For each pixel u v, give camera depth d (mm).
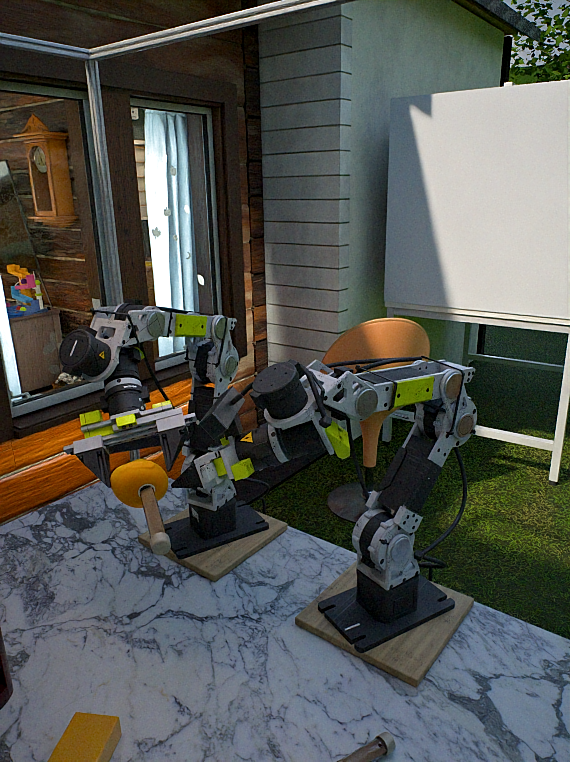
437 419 956
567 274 2647
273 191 3167
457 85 3834
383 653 930
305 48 2836
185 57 2630
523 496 2865
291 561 1190
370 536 946
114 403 909
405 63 3238
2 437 2216
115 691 888
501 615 1030
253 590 1106
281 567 1171
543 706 850
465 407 955
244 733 816
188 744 801
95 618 1041
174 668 929
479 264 2853
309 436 785
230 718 840
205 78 2709
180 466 3072
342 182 2940
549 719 829
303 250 3154
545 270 2693
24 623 1032
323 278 3126
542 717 832
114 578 1147
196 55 2678
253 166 3112
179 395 2973
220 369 1186
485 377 4637
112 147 2406
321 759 777
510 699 862
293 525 2654
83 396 2579
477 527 2613
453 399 930
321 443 781
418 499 946
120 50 1217
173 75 2560
